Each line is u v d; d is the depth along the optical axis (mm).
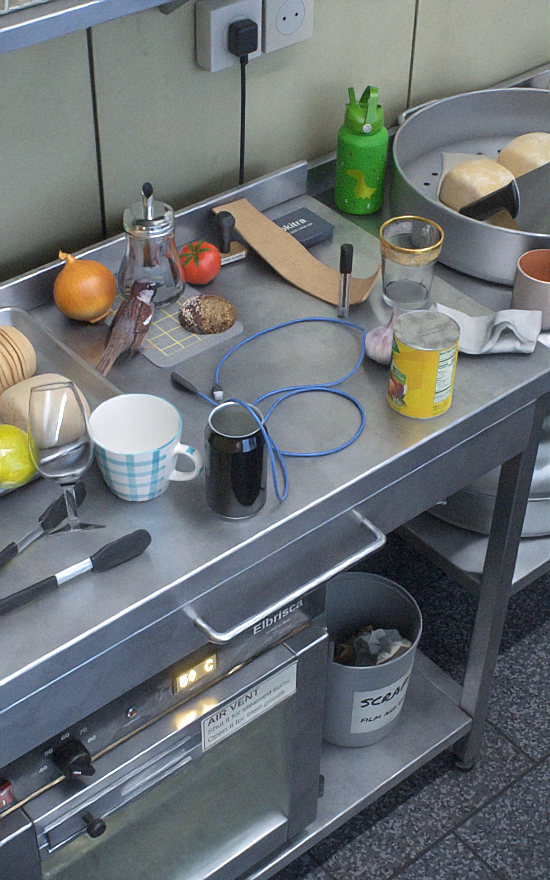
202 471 1502
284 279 1782
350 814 2007
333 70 1958
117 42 1683
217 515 1451
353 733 2046
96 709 1411
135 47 1705
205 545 1417
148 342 1672
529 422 1697
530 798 2189
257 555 1447
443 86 2139
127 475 1422
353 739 2058
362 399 1600
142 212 1651
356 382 1624
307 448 1533
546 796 2192
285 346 1674
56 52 1633
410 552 2596
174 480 1456
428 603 2499
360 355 1663
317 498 1473
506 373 1641
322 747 2075
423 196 1860
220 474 1399
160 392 1603
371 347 1628
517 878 2082
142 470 1416
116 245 1758
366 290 1710
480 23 2116
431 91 2126
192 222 1826
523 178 1804
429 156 2104
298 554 1507
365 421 1570
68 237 1802
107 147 1762
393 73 2045
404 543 2613
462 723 2113
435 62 2095
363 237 1860
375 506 1561
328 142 2033
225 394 1603
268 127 1934
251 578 1471
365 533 1579
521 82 2217
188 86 1796
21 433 1414
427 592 2520
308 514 1469
